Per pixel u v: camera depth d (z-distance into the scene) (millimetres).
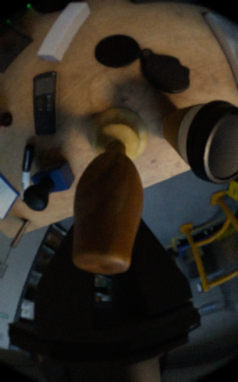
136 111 130
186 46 60
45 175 153
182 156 90
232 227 1407
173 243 2016
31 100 114
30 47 57
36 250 1112
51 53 62
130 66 93
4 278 610
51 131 135
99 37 65
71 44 69
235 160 56
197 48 57
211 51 52
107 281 2166
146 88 110
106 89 114
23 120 131
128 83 108
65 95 117
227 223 1072
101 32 59
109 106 128
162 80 93
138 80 105
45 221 275
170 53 74
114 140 94
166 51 73
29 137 149
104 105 127
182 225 1653
